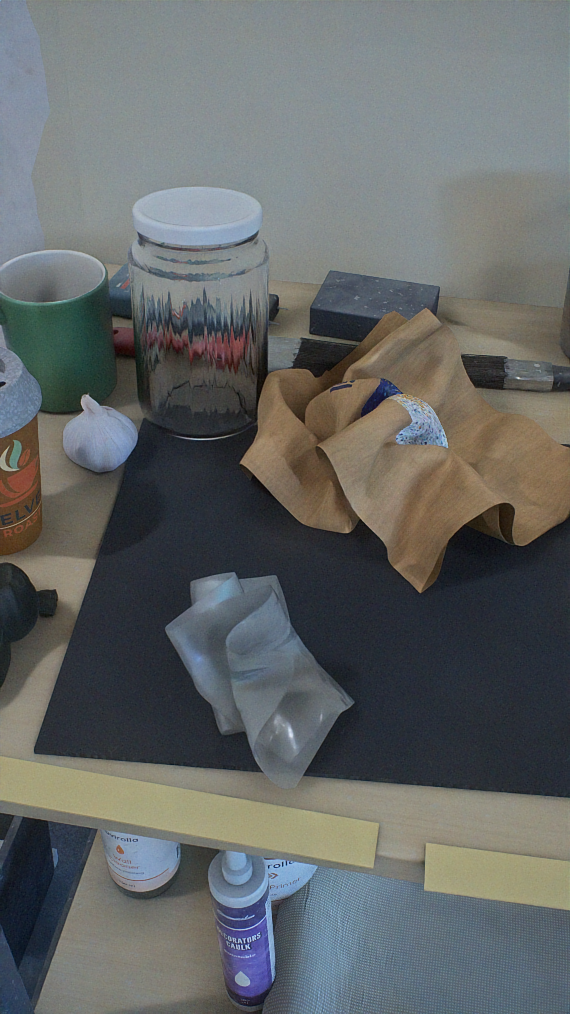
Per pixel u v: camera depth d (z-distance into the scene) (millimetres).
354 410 644
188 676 552
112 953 983
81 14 802
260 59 801
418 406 627
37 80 844
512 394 770
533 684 551
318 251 903
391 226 876
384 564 621
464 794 503
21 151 889
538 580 612
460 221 862
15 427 560
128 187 894
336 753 516
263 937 858
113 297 832
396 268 901
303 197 872
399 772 508
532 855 478
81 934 997
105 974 967
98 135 867
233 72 811
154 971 970
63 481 684
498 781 504
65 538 641
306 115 824
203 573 613
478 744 521
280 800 499
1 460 571
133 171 883
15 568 557
